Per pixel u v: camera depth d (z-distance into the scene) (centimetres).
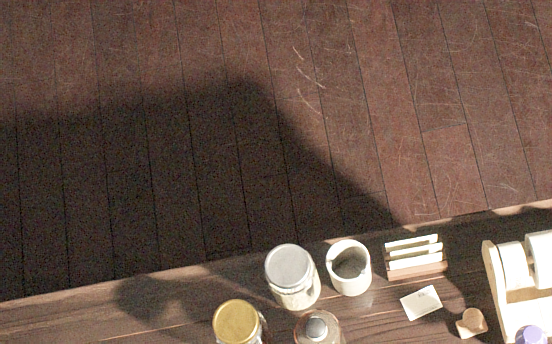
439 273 171.6
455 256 172.3
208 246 278.4
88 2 315.2
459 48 290.5
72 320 177.9
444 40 292.2
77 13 314.2
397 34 295.2
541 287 160.9
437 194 274.6
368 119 286.1
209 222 281.1
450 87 286.3
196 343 173.0
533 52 286.7
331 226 275.5
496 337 166.2
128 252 281.2
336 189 279.4
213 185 285.2
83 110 300.7
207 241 279.0
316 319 154.0
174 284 177.7
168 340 174.0
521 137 277.4
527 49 287.3
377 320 170.0
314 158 283.9
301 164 283.8
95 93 302.3
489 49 289.0
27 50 311.6
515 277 159.8
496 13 293.1
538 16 290.8
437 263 170.0
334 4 302.2
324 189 279.9
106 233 284.3
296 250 163.6
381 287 172.1
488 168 275.4
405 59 291.7
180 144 291.7
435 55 290.8
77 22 312.9
